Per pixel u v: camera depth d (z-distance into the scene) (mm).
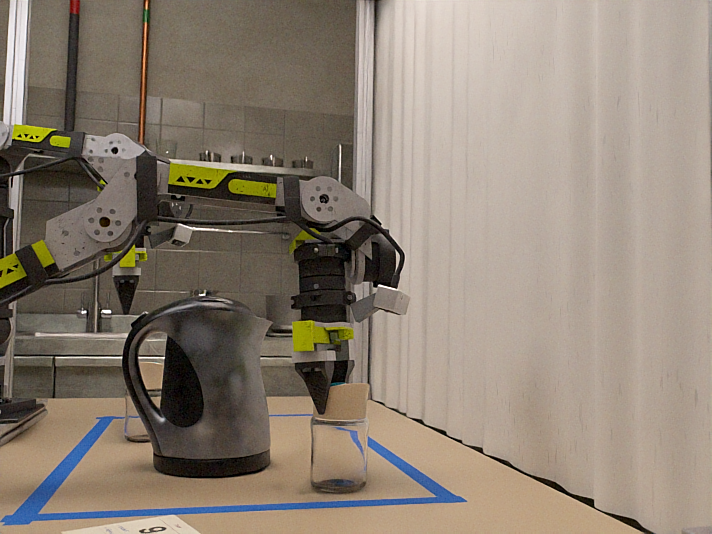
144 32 2435
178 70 2489
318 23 2628
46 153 1134
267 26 2578
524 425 904
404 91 1500
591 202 791
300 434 1152
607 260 734
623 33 730
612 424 718
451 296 1181
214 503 722
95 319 2247
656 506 649
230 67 2535
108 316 2266
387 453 1004
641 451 676
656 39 674
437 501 746
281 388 1881
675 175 643
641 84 693
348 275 838
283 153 2564
